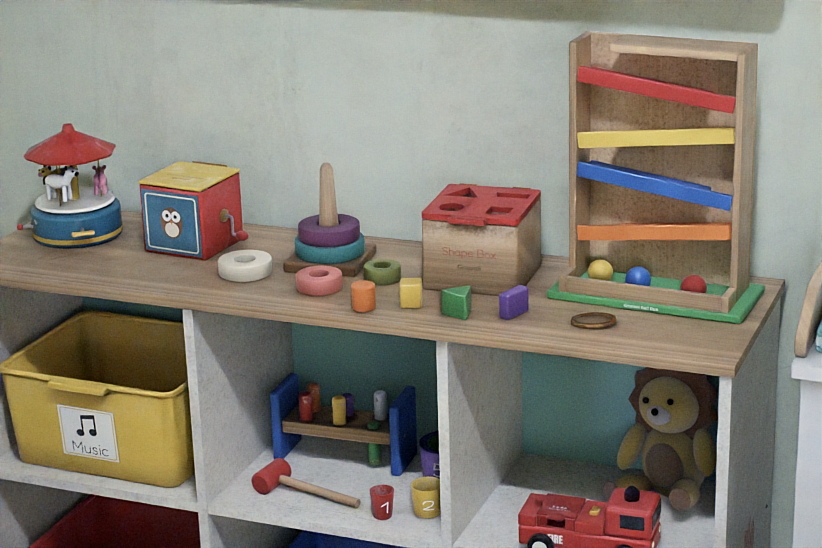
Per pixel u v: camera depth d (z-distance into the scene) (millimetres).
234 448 3115
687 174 2815
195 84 3211
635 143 2761
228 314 2882
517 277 2855
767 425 2931
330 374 3285
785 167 2864
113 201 3198
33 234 3180
